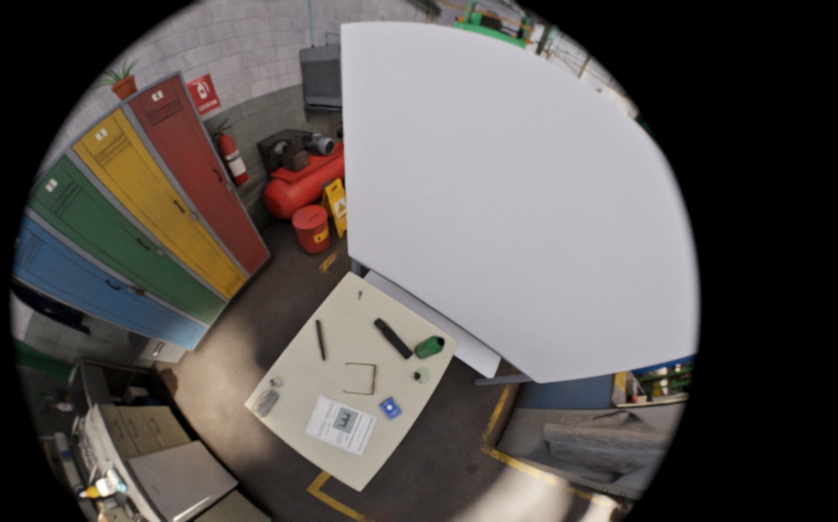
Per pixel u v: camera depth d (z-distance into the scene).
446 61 0.182
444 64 0.190
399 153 0.452
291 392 0.864
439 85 0.237
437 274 0.791
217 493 0.873
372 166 0.544
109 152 0.305
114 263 0.600
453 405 1.481
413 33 0.153
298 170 1.637
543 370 0.723
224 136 1.011
